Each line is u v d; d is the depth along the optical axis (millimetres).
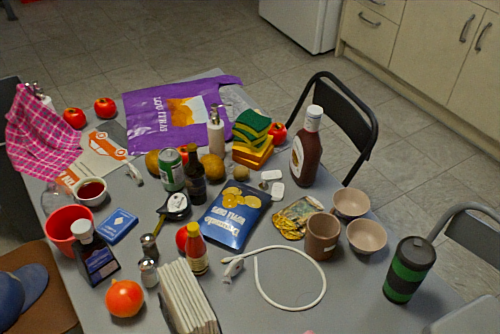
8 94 1915
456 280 1889
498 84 2158
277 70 2987
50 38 3223
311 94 2803
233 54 3118
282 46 3202
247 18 3485
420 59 2498
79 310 984
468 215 1192
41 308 1289
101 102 1409
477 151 2452
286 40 3261
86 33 3281
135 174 1215
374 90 2840
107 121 1429
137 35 3275
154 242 1027
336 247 1108
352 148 2457
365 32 2779
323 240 1011
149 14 3503
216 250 1097
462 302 1010
